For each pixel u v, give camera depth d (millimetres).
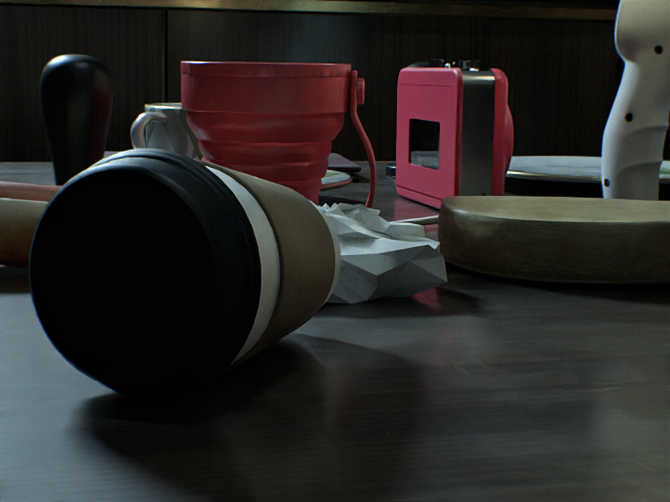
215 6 1543
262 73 569
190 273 304
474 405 323
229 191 311
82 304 316
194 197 302
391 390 336
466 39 1638
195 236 300
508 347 390
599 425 307
